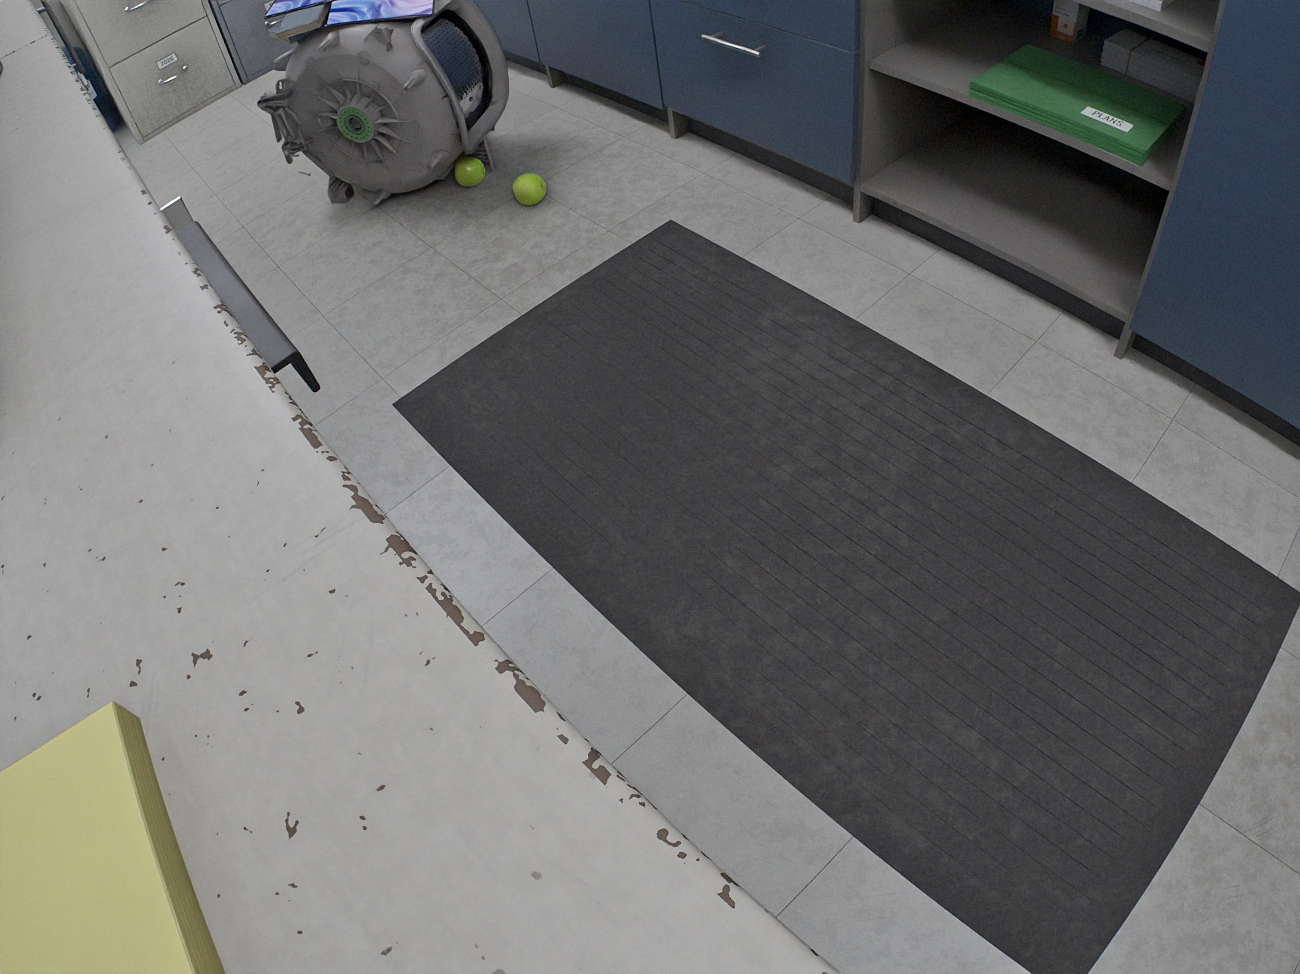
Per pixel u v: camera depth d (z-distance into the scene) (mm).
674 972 116
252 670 156
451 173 2074
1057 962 813
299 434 201
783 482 1327
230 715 149
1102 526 1222
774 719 1068
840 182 1820
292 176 2178
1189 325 1282
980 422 1378
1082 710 1030
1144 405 1391
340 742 145
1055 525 1231
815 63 1555
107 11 2189
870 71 1516
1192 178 1118
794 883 928
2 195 337
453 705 150
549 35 2156
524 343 1591
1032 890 878
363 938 119
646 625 1179
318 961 116
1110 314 1483
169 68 2481
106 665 156
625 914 123
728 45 1634
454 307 1700
